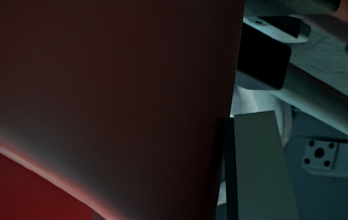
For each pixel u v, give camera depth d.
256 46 0.456
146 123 0.128
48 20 0.122
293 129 3.731
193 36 0.144
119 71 0.126
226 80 0.157
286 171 0.140
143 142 0.126
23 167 0.207
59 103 0.117
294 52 0.910
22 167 0.207
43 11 0.122
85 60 0.123
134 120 0.126
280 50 0.467
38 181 0.205
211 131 0.146
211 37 0.150
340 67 0.920
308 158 3.609
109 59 0.126
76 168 0.115
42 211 0.202
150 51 0.133
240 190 0.139
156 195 0.126
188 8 0.144
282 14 0.482
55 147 0.114
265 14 0.491
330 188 3.622
